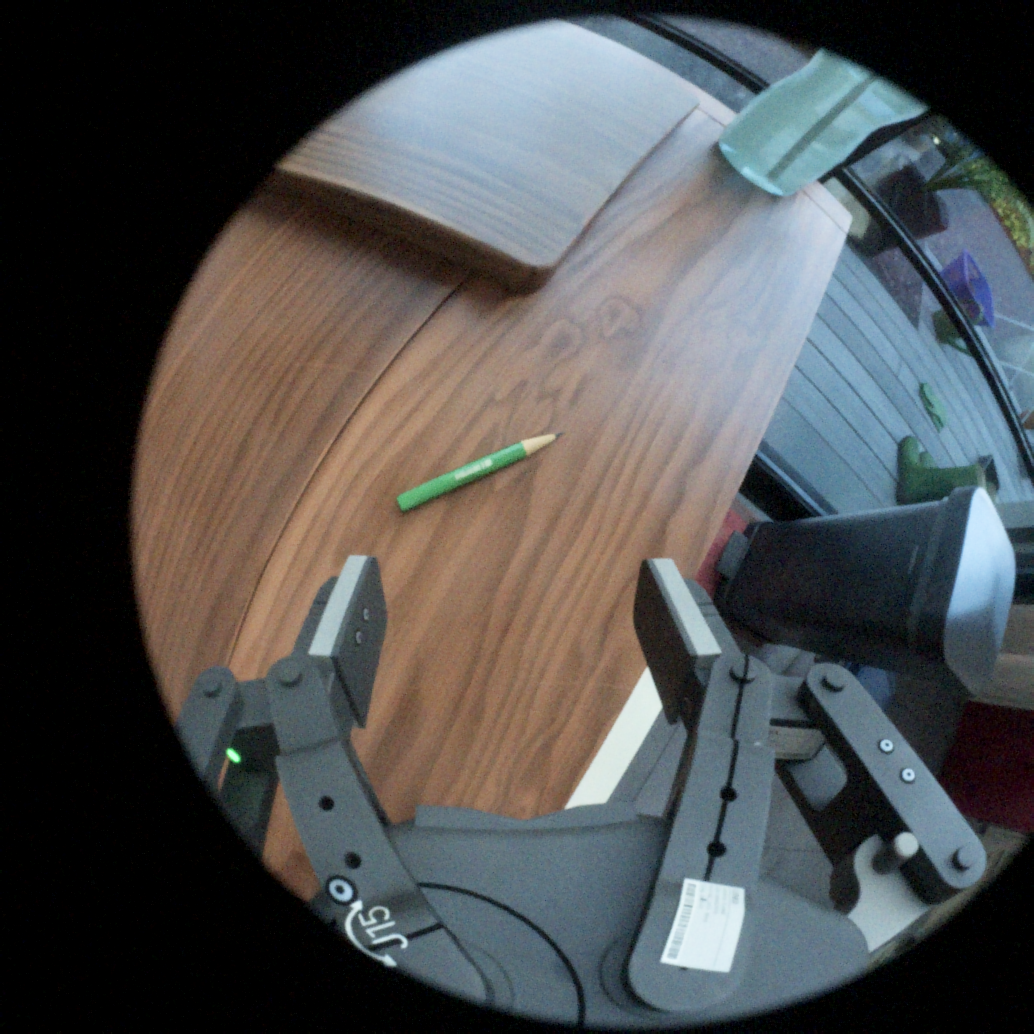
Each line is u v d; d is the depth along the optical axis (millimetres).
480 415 193
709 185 258
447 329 187
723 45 1471
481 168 168
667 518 228
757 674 80
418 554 179
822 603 798
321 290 158
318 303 158
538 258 180
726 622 1141
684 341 239
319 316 159
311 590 157
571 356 211
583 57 195
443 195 161
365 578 90
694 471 236
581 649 207
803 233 295
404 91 144
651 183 238
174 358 119
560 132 186
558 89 186
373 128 140
